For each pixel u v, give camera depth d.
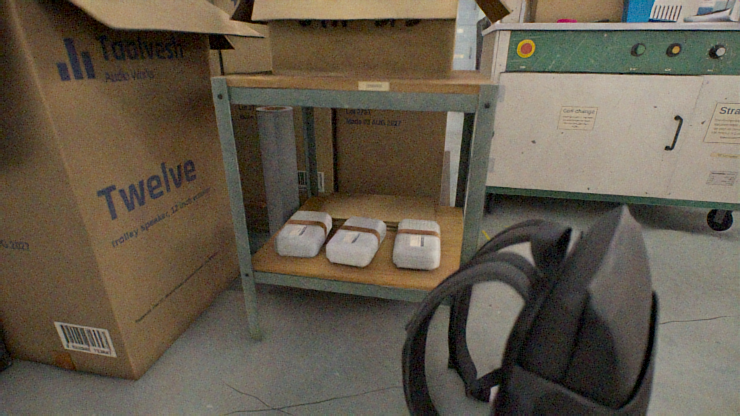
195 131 0.939
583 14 1.403
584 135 1.420
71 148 0.630
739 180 1.393
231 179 0.770
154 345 0.861
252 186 1.401
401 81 0.637
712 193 1.427
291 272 0.844
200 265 1.006
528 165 1.503
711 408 0.768
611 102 1.360
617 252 0.408
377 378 0.831
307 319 1.010
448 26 0.672
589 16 1.402
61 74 0.603
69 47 0.612
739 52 1.244
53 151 0.617
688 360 0.888
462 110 0.636
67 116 0.619
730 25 1.211
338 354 0.895
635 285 0.418
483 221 1.601
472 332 0.969
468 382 0.765
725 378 0.840
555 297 0.402
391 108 0.657
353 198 1.171
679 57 1.280
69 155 0.628
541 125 1.435
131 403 0.767
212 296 1.073
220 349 0.907
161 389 0.799
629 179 1.452
